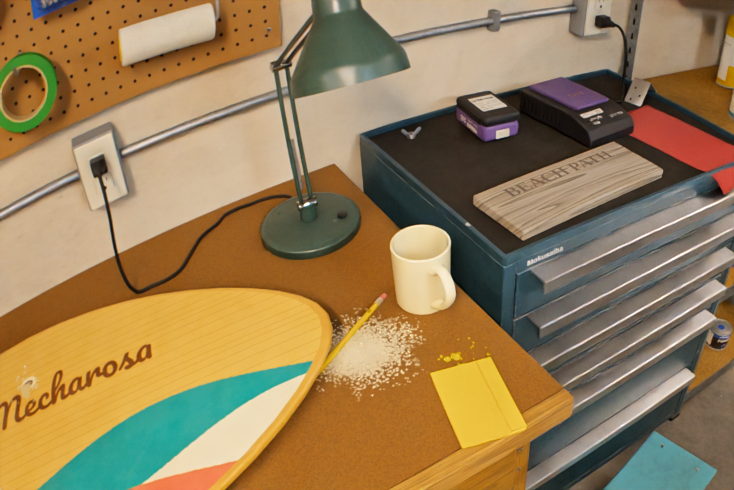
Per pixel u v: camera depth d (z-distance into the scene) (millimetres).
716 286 1377
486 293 960
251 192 1037
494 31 1150
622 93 1321
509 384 783
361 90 1069
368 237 968
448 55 1146
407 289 822
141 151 834
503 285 911
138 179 857
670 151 1167
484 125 1086
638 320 1259
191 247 920
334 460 677
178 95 827
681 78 1572
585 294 1041
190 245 924
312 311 755
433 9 1056
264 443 615
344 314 843
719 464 1803
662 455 1608
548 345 1079
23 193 700
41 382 613
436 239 850
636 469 1571
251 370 678
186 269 881
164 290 843
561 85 1208
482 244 908
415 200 1026
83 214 810
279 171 1054
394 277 829
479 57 1198
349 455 685
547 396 775
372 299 869
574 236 952
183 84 822
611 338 1231
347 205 995
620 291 1071
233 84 887
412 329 833
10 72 528
